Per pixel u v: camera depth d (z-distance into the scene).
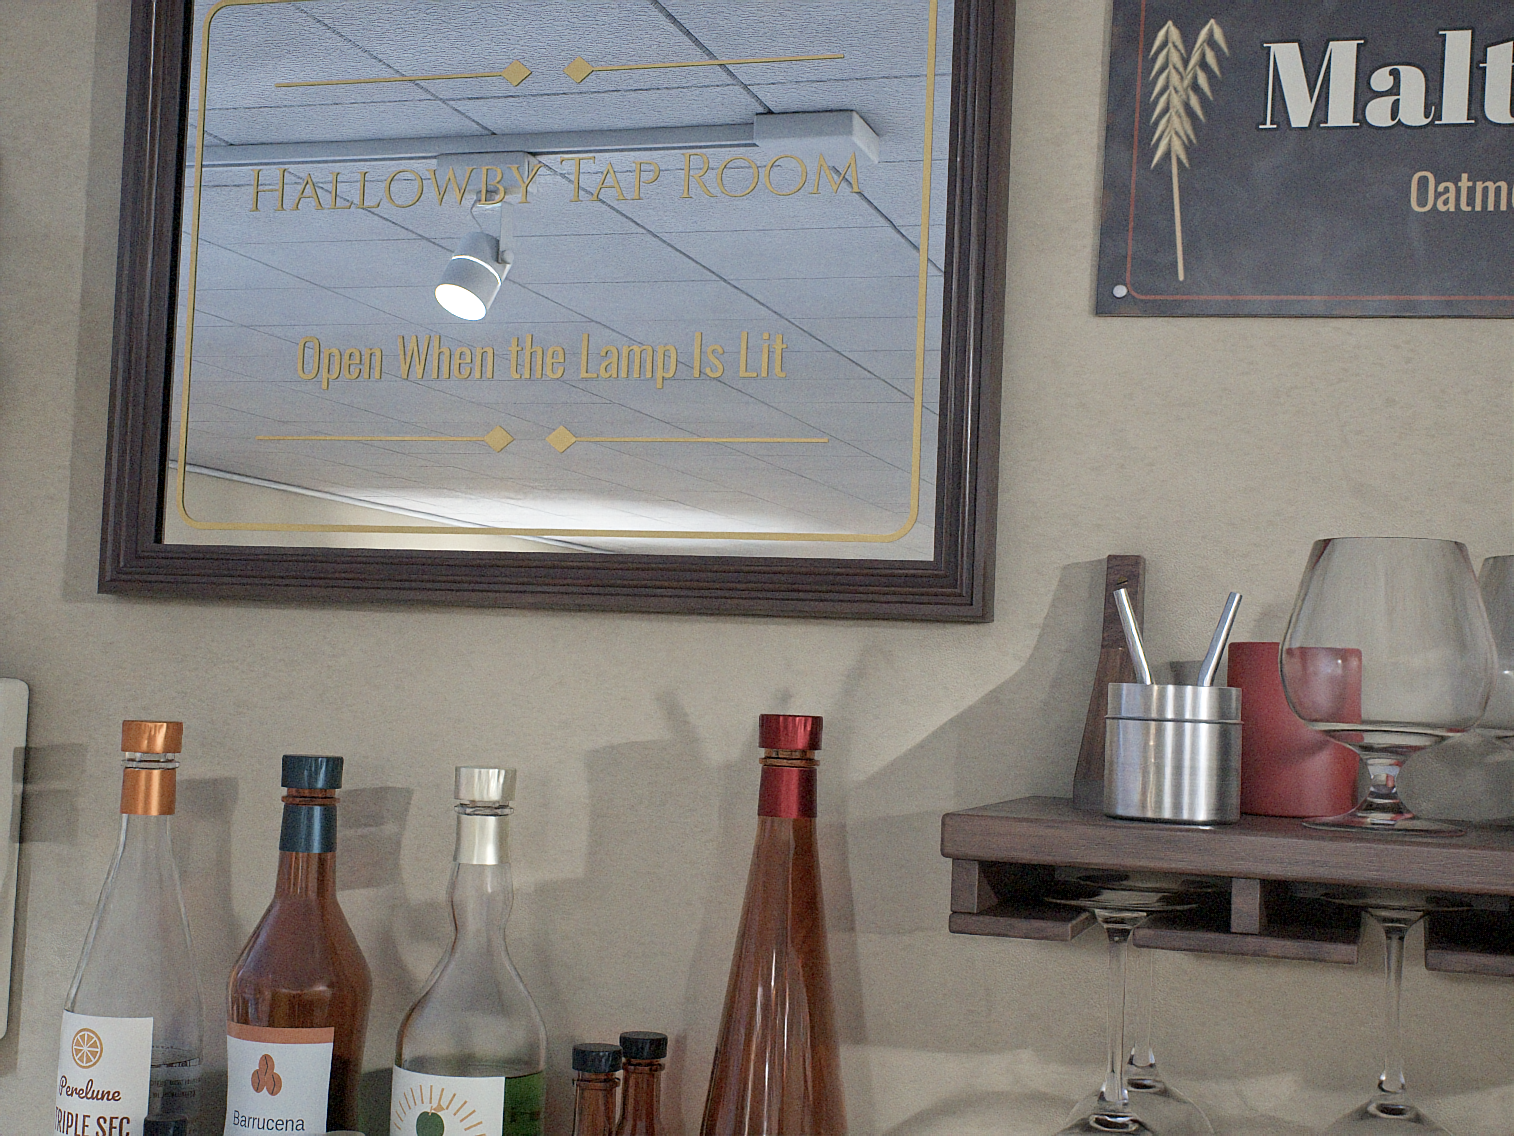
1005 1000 1.128
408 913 1.237
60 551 1.326
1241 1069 1.089
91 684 1.313
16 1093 1.308
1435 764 1.071
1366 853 0.868
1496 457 1.072
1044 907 0.967
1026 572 1.141
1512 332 1.074
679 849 1.189
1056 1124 1.116
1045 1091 1.119
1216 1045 1.094
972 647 1.147
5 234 1.355
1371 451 1.091
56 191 1.346
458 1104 1.105
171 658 1.297
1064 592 1.134
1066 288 1.145
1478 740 1.066
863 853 1.157
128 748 1.202
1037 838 0.909
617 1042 1.193
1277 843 0.879
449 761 1.236
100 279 1.331
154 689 1.299
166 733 1.205
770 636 1.182
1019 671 1.138
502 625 1.232
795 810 1.086
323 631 1.267
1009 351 1.152
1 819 1.297
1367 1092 1.070
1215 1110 1.092
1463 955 0.859
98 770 1.307
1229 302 1.114
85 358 1.331
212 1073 1.268
